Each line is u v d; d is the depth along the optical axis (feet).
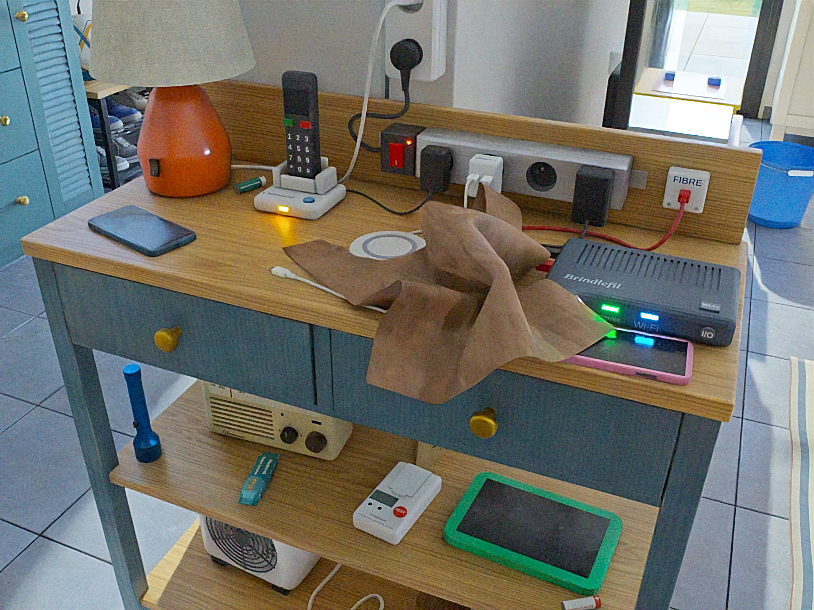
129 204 3.606
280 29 3.829
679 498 2.623
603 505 3.802
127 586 4.357
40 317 7.753
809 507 5.578
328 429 3.926
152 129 3.533
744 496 5.703
